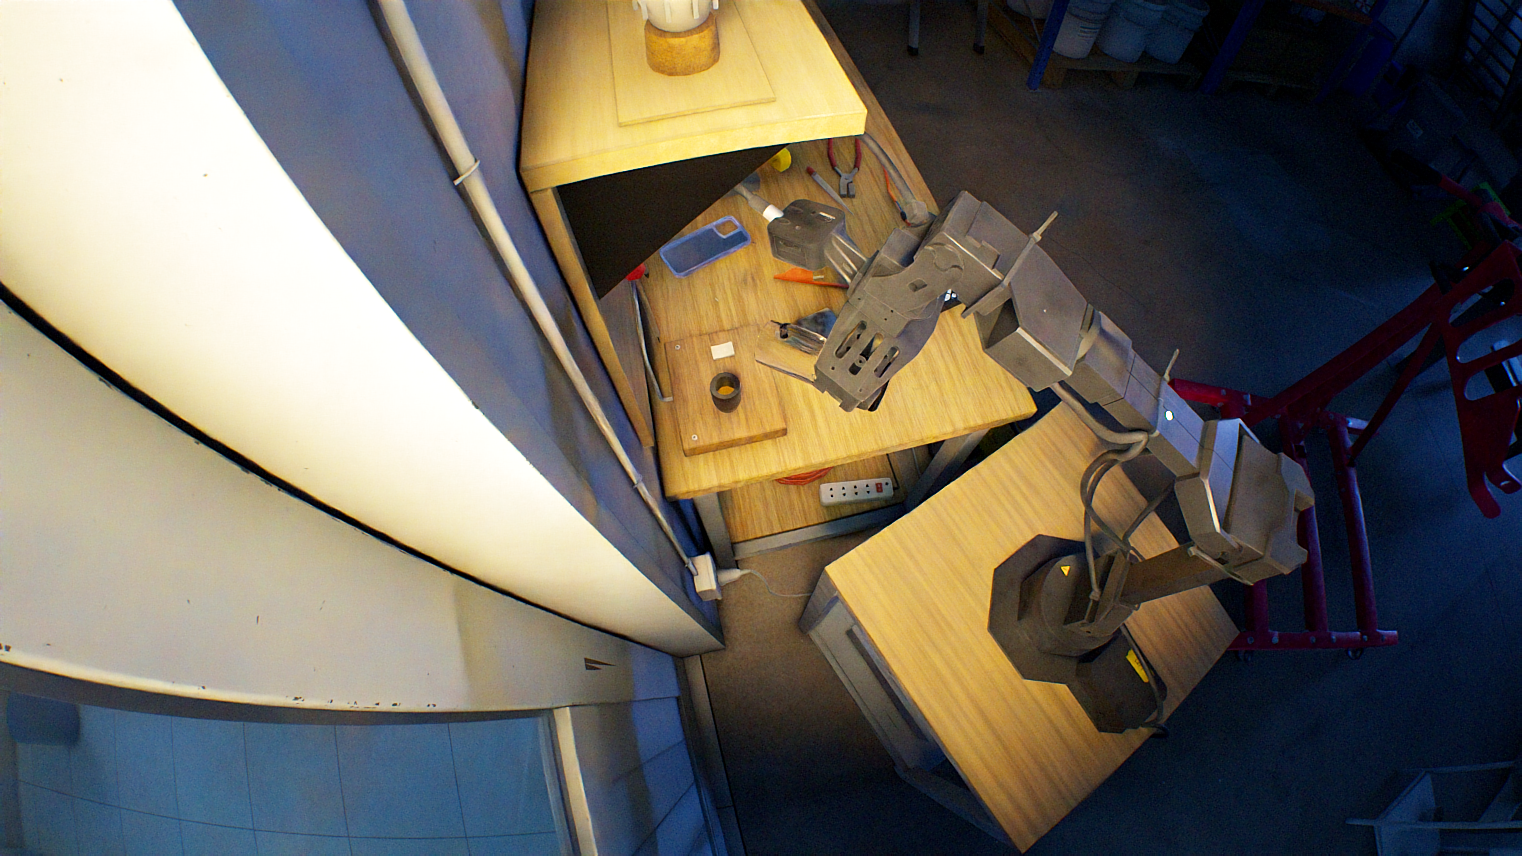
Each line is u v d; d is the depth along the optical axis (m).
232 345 0.140
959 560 0.779
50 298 0.093
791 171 1.108
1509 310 0.563
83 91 0.062
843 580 0.768
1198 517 0.352
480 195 0.232
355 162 0.140
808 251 0.409
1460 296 0.703
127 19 0.057
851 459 0.858
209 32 0.073
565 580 0.468
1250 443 0.374
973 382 0.898
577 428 0.382
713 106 0.344
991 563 0.776
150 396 0.143
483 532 0.327
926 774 1.079
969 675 0.708
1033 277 0.333
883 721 1.238
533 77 0.372
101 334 0.113
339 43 0.130
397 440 0.215
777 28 0.396
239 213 0.106
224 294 0.124
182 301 0.119
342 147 0.130
